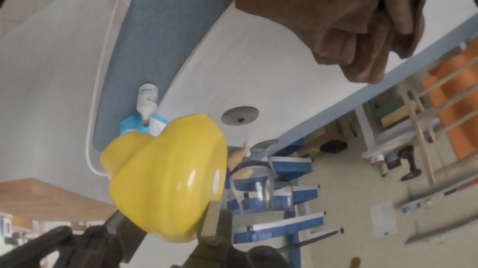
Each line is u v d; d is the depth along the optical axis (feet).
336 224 6.739
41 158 1.491
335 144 6.189
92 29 2.481
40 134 1.512
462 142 1.667
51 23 2.131
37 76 1.754
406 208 4.590
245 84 0.896
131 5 0.506
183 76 0.793
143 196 0.314
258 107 1.076
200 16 0.574
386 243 5.268
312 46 0.536
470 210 3.436
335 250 6.577
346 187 6.668
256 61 0.779
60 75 1.845
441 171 1.038
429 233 4.161
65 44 1.903
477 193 3.349
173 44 0.651
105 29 2.864
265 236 3.778
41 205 1.788
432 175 1.067
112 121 0.976
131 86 0.788
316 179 7.619
